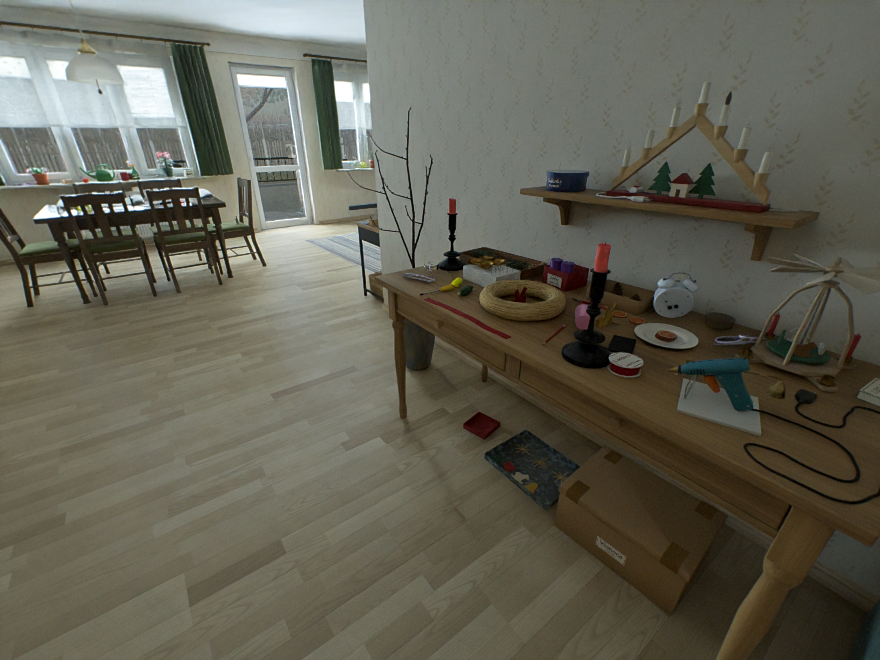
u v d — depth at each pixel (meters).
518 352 1.141
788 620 1.195
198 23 4.734
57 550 1.418
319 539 1.449
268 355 2.687
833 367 0.997
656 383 0.981
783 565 0.761
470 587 1.290
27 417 2.102
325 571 1.341
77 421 2.069
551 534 1.460
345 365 2.561
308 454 1.840
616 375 1.015
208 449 1.875
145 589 1.292
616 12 1.342
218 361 2.619
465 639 1.156
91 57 3.258
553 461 1.785
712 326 1.256
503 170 1.921
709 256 1.313
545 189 1.583
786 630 1.171
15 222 4.681
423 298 1.514
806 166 1.070
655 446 0.924
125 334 2.995
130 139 5.106
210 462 1.799
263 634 1.172
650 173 1.391
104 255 3.446
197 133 5.224
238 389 2.324
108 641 1.159
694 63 1.207
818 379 0.966
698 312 1.386
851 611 1.217
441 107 2.152
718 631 1.170
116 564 1.369
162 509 1.572
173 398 2.247
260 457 1.825
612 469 1.471
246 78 5.601
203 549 1.417
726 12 1.118
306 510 1.563
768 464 0.737
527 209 1.867
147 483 1.692
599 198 1.356
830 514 0.646
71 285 4.021
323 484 1.680
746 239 1.220
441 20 1.985
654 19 1.260
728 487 0.815
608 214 1.554
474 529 1.481
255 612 1.227
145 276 4.270
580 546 1.417
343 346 2.795
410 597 1.263
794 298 1.165
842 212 1.039
